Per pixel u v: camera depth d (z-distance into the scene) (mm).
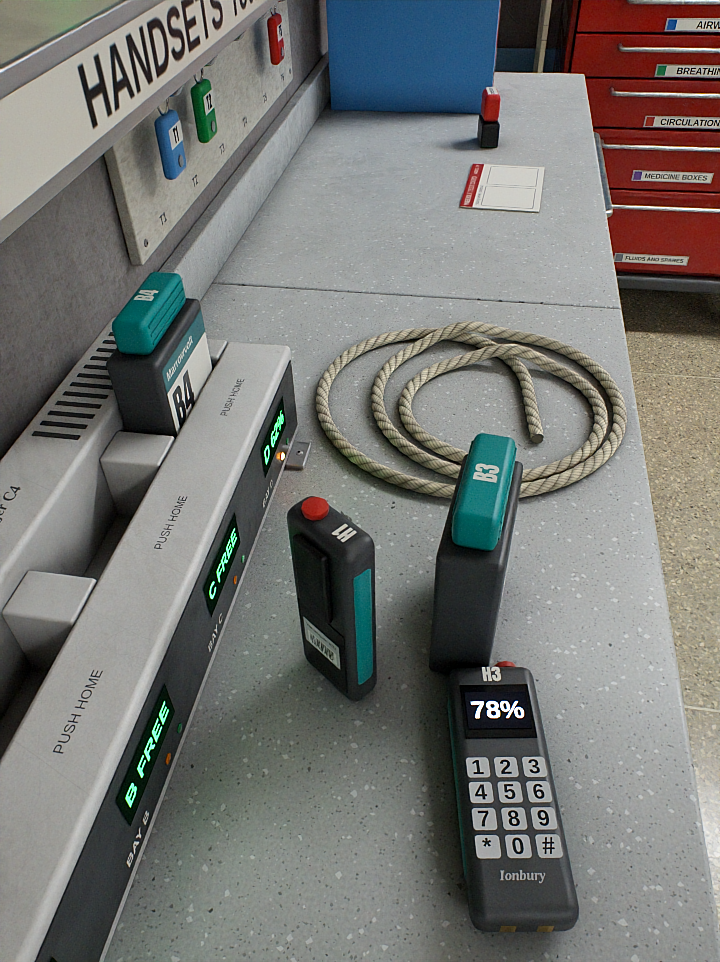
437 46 1173
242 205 906
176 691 406
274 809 403
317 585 380
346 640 403
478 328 721
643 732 429
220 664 471
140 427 509
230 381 548
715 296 2530
